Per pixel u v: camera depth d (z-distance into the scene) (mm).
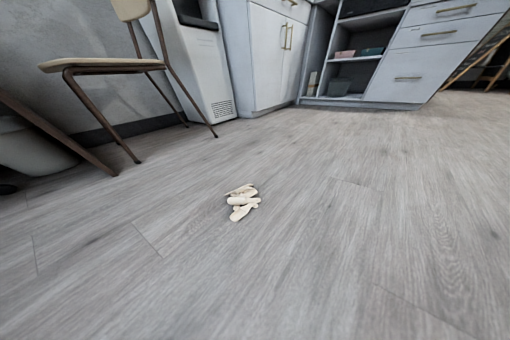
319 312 230
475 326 210
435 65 973
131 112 941
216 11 768
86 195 500
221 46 870
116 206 449
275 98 1281
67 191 524
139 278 282
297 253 307
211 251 319
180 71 869
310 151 691
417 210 382
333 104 1519
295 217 383
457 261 280
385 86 1174
